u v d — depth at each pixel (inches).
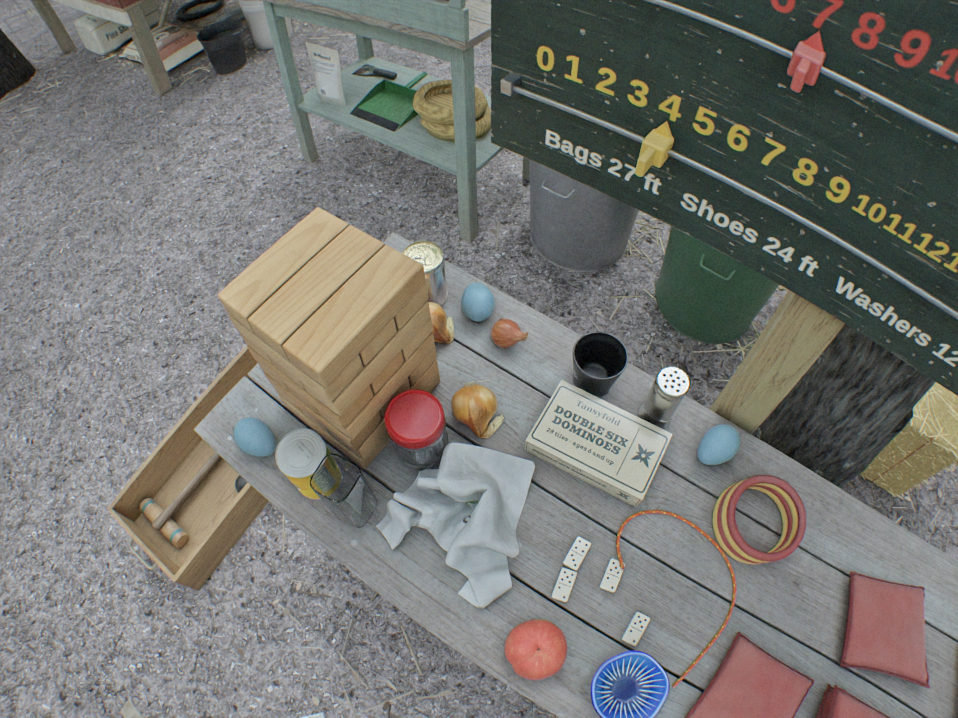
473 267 82.25
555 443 33.44
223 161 97.78
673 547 31.62
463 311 39.68
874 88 15.85
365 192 91.39
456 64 60.04
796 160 20.20
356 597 57.49
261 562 59.26
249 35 128.06
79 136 107.88
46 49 139.06
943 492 61.17
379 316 26.65
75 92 120.03
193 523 60.89
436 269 37.84
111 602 55.20
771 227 23.36
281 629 55.15
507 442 35.55
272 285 27.26
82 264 84.86
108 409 69.57
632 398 37.14
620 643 29.10
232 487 63.59
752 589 29.87
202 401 64.22
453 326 40.36
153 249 85.92
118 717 48.16
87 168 100.38
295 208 89.77
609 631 29.08
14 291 82.12
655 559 31.82
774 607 29.12
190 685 50.79
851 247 20.33
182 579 53.06
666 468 34.76
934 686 25.63
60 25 129.80
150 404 70.13
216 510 61.93
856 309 23.02
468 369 38.44
